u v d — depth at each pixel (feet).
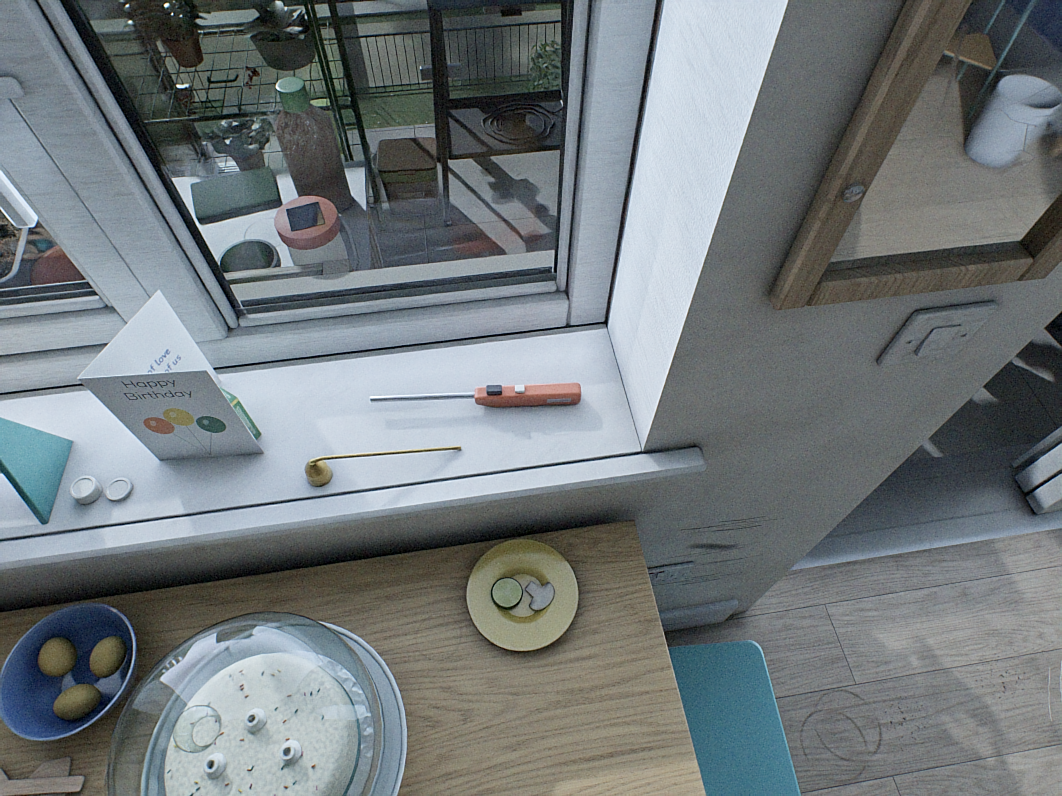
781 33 1.256
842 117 1.440
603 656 2.758
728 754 4.296
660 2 1.836
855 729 4.985
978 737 4.961
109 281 2.411
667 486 2.999
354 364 2.876
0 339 2.568
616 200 2.413
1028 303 2.185
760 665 4.594
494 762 2.544
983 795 4.758
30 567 2.415
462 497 2.538
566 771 2.529
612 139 2.190
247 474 2.585
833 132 1.471
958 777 4.818
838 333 2.158
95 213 2.120
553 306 2.857
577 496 2.935
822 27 1.258
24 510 2.497
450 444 2.664
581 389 2.813
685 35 1.691
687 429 2.560
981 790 4.775
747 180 1.549
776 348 2.175
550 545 3.018
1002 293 2.111
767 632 5.366
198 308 2.539
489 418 2.731
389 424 2.713
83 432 2.682
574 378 2.843
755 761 4.275
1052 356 6.907
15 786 2.468
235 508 2.525
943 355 2.327
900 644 5.322
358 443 2.663
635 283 2.448
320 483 2.540
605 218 2.478
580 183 2.336
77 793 2.479
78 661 2.714
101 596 3.046
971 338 2.317
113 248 2.292
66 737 2.581
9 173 2.007
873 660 5.255
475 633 2.805
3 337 2.561
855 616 5.441
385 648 2.769
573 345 2.940
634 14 1.854
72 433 2.679
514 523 3.084
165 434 2.457
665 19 1.815
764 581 4.710
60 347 2.655
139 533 2.451
